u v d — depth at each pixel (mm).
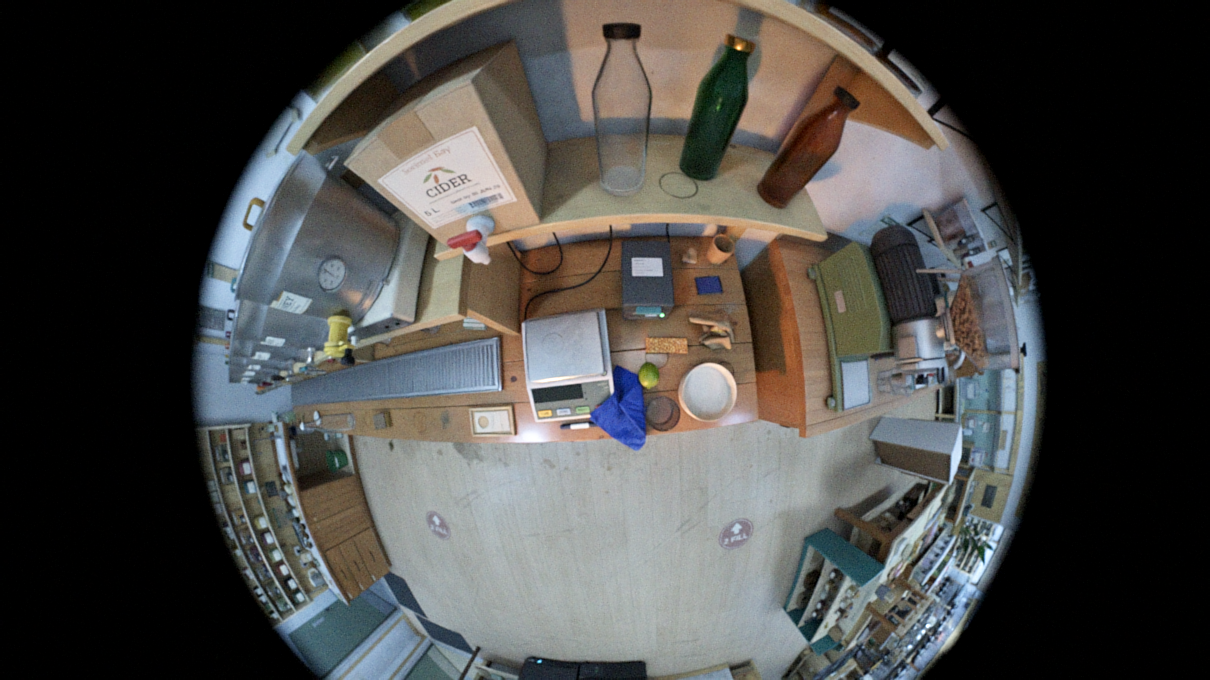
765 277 791
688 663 1377
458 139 123
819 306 654
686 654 1387
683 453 1472
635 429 681
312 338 298
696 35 87
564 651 1403
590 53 133
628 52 134
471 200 216
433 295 391
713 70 152
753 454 1466
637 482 1468
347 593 630
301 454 931
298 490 634
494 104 111
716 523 1451
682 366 691
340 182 126
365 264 246
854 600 756
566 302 701
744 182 301
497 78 94
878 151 161
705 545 1445
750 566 1430
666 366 691
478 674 1094
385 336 404
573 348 607
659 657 1390
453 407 693
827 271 580
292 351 307
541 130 256
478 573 1446
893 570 606
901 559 638
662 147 304
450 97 74
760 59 101
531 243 682
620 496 1466
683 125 289
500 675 1090
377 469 1483
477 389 676
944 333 209
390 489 1476
